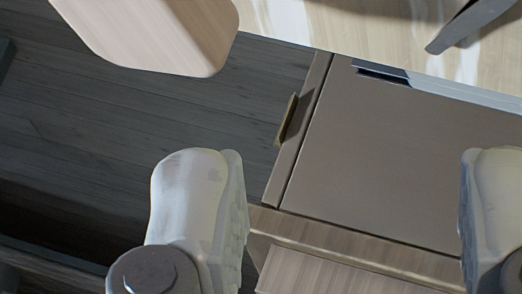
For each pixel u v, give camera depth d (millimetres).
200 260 171
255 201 3538
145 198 3879
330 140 1180
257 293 1142
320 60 1219
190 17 345
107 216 4232
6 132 3750
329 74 1209
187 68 370
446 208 1134
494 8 349
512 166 177
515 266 165
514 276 164
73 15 362
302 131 1190
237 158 184
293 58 2594
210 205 177
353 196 1153
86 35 373
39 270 4163
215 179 180
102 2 347
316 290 1131
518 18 365
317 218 1149
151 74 2936
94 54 2941
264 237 1149
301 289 1133
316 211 1152
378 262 1116
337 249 1127
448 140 1162
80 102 3279
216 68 366
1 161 4062
